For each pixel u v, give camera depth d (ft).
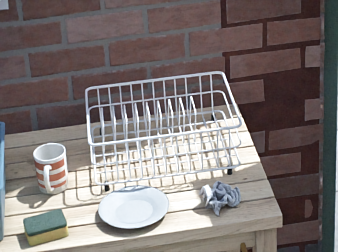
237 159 7.310
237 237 6.884
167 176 7.161
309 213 9.058
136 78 8.206
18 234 6.778
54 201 7.111
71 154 7.729
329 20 8.323
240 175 7.238
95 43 8.025
